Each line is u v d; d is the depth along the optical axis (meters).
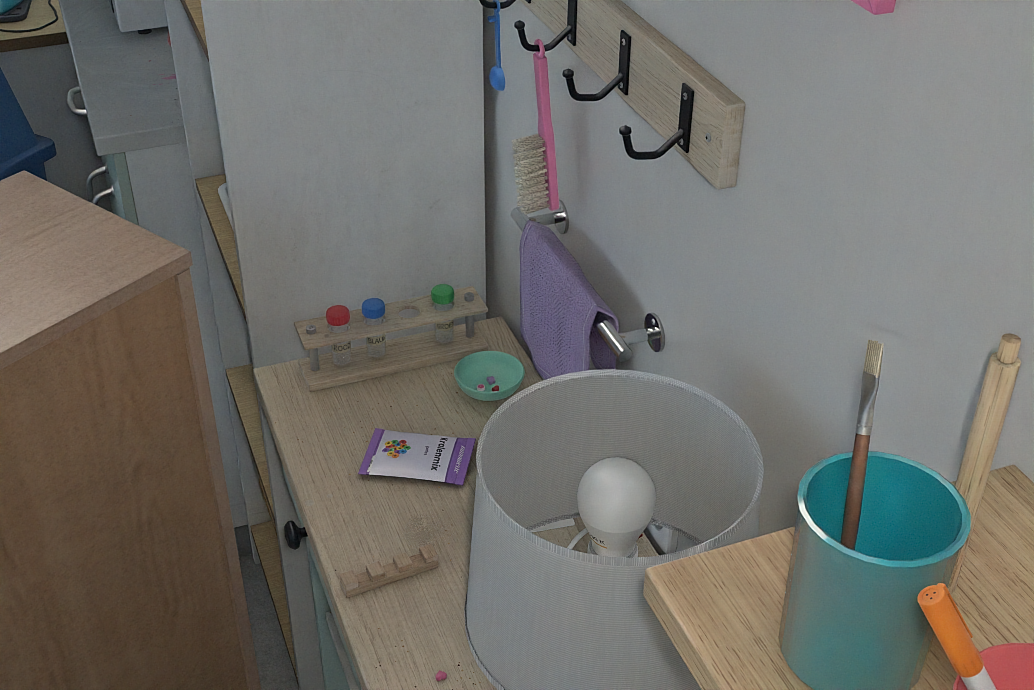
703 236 1.119
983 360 0.792
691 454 1.066
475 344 1.613
